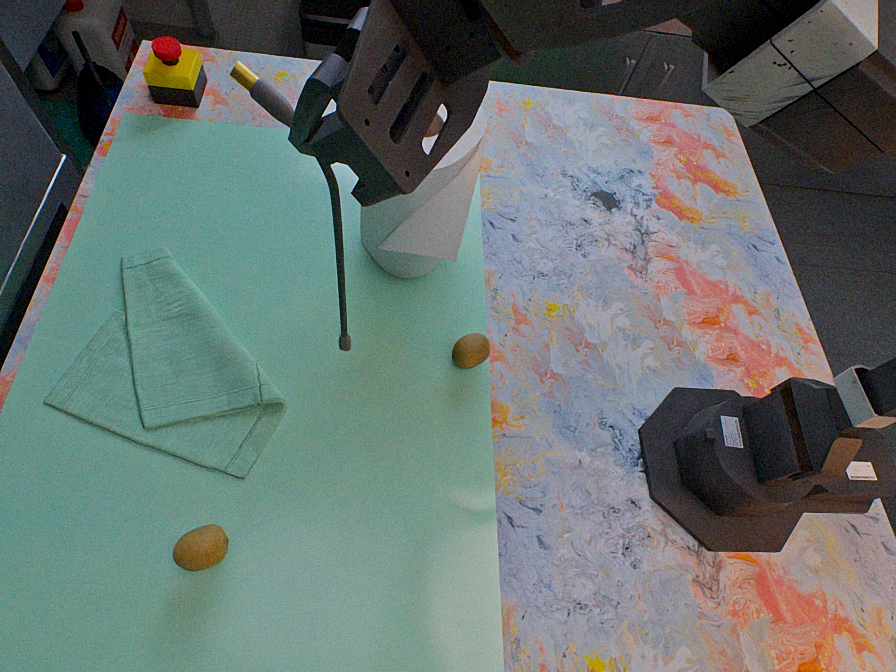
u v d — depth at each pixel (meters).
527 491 0.609
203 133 0.802
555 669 0.529
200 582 0.524
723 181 0.903
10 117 0.767
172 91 0.799
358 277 0.716
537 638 0.539
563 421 0.656
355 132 0.185
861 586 0.607
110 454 0.569
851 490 0.602
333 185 0.322
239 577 0.530
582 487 0.620
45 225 0.861
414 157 0.208
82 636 0.491
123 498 0.551
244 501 0.564
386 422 0.625
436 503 0.589
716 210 0.868
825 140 0.184
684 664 0.546
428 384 0.655
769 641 0.566
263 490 0.572
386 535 0.566
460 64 0.216
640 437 0.655
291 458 0.592
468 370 0.671
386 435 0.618
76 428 0.577
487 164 0.850
